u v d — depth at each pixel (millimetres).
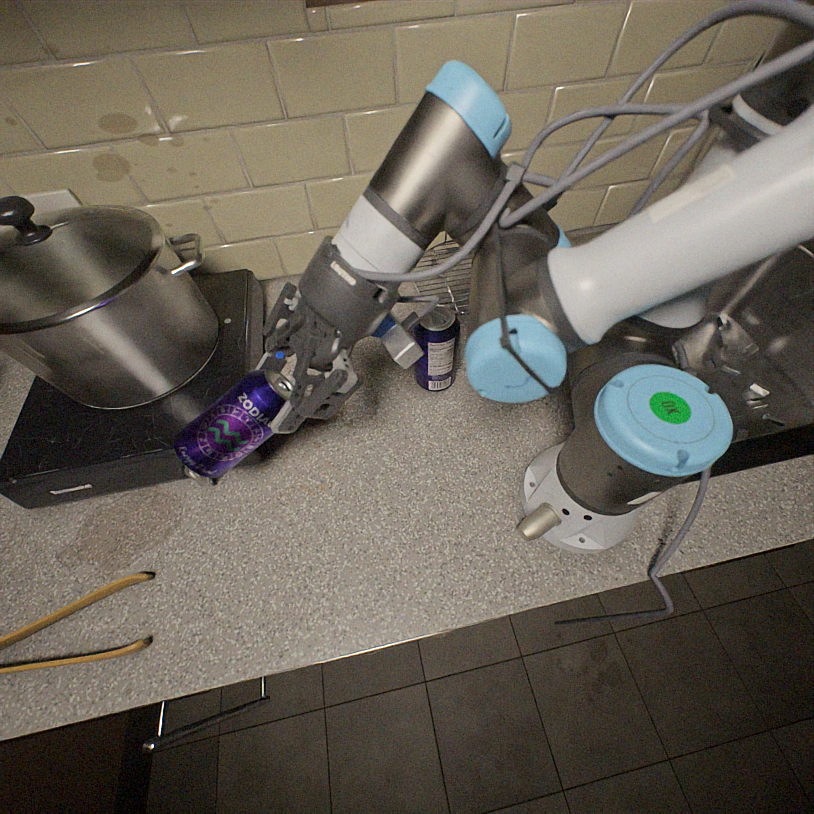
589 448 301
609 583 393
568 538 397
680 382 277
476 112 225
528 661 1093
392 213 253
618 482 293
